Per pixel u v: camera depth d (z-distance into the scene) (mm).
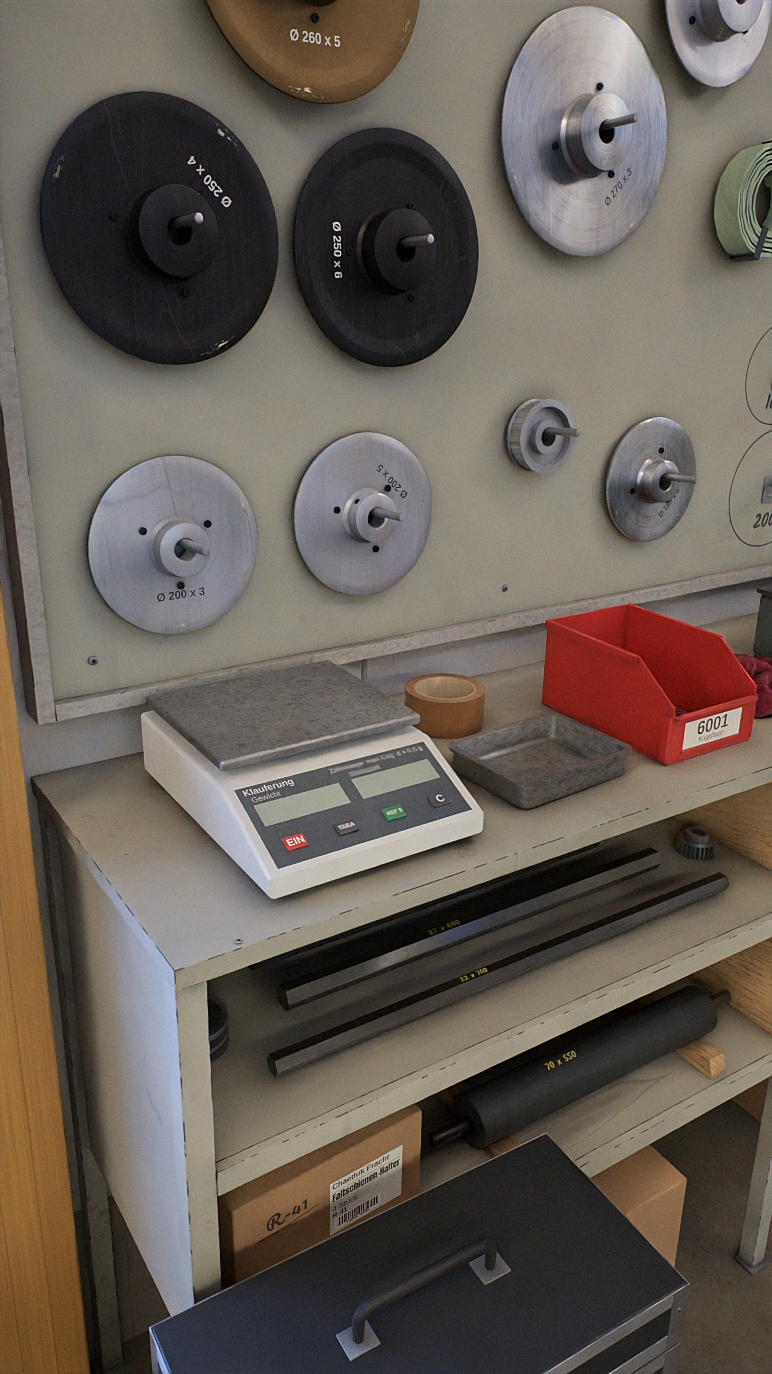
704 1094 1491
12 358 1037
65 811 1156
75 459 1112
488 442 1399
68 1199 1286
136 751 1302
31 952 1151
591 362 1452
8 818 1087
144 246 1037
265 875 979
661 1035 1508
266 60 1057
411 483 1338
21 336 1047
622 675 1325
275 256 1144
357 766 1102
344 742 1140
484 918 1359
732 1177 1917
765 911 1451
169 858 1069
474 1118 1361
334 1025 1216
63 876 1257
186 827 1128
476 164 1260
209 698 1188
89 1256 1490
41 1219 1274
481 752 1286
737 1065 1546
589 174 1325
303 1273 1057
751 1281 1725
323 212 1162
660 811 1202
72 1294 1337
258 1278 1052
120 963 1109
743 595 1854
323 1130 1082
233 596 1245
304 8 1067
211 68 1065
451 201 1243
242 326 1143
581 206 1336
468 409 1365
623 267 1430
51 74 991
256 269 1136
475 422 1377
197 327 1117
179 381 1146
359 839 1032
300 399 1231
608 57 1302
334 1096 1113
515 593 1511
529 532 1488
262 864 984
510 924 1409
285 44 1065
